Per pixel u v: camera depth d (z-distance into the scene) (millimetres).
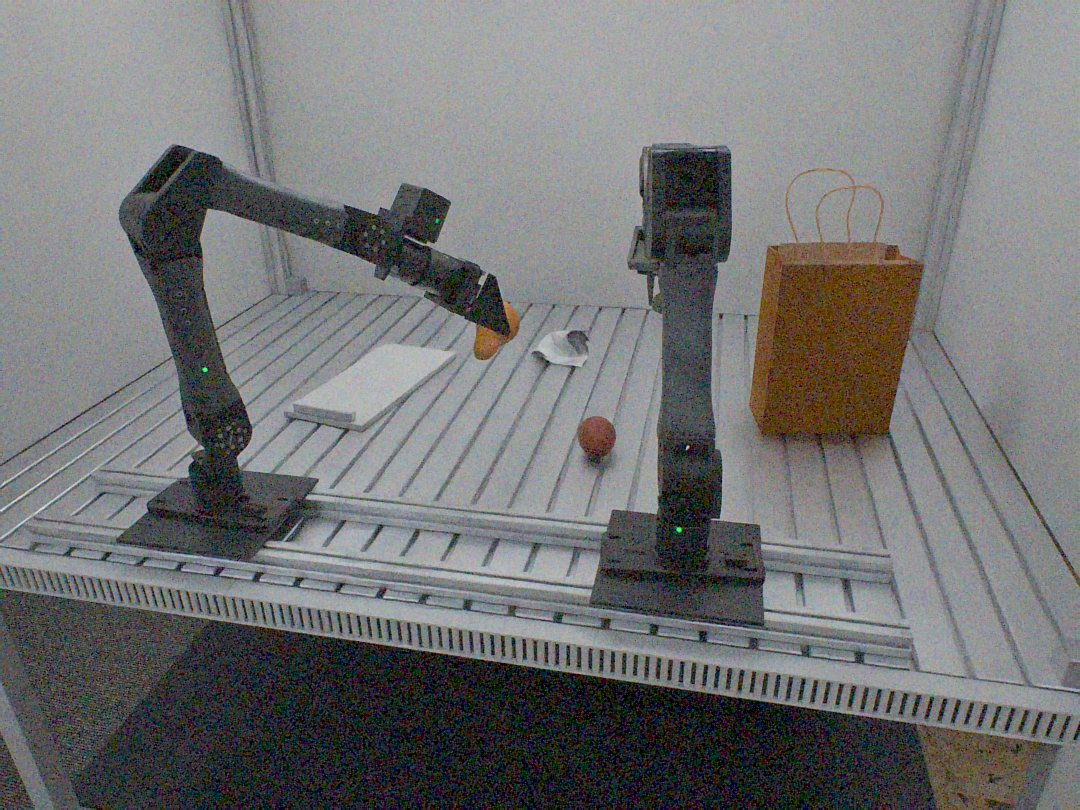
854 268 1180
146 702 1631
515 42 1659
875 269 1179
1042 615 915
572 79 1667
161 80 1556
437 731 1551
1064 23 1156
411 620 933
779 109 1608
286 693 1645
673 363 894
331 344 1698
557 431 1333
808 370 1255
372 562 977
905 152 1594
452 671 1690
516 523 1049
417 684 1659
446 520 1072
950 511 1104
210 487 1034
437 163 1808
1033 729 817
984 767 1732
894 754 1483
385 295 1980
